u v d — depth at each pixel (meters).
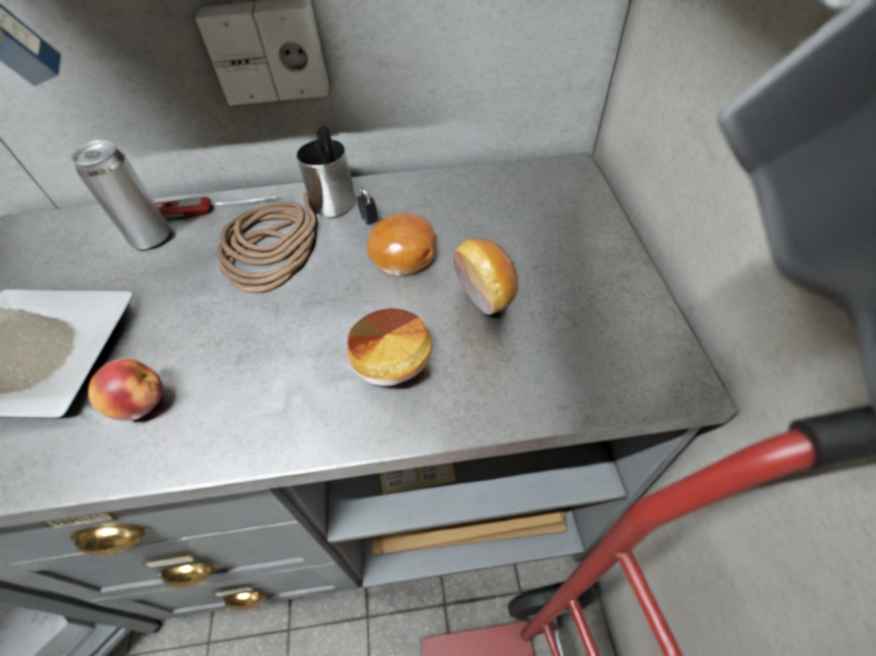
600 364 0.619
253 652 1.198
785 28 0.464
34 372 0.612
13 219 0.836
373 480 0.924
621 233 0.767
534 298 0.690
